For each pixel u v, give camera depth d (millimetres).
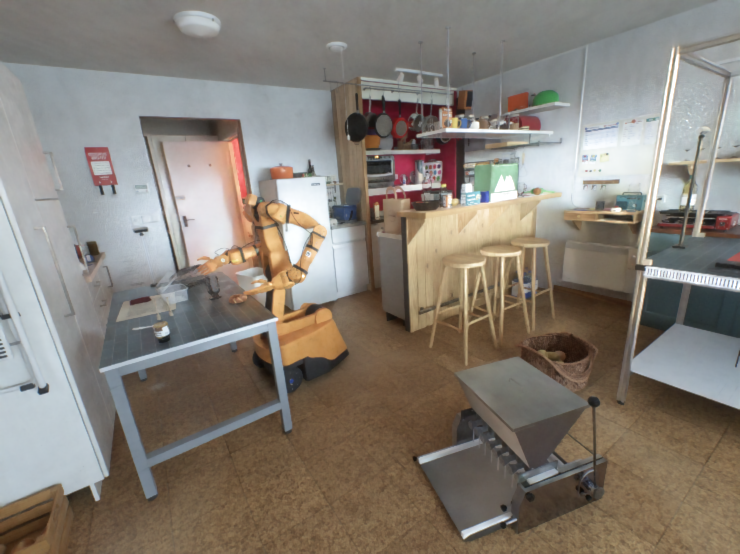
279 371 1838
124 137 3091
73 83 2835
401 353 2744
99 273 2797
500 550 1274
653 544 1258
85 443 1532
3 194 1237
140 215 3275
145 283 3410
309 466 1714
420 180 4875
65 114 2845
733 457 1593
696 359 1985
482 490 1494
